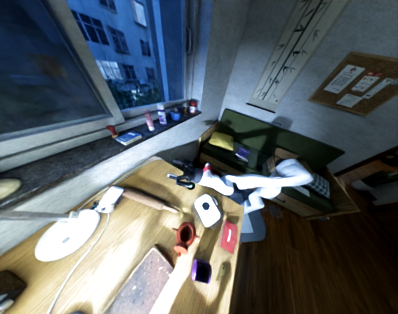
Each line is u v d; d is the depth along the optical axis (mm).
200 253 346
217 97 1257
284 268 879
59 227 313
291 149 1352
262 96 1297
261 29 984
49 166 311
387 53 773
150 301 244
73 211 329
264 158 1409
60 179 296
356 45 811
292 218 1239
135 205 414
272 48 1023
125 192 412
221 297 287
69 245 290
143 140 502
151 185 490
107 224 353
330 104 1057
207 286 297
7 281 229
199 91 866
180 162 429
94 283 264
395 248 1213
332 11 771
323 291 822
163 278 274
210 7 549
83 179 370
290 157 1234
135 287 255
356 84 910
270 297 744
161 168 576
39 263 270
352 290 861
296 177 351
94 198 404
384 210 1462
